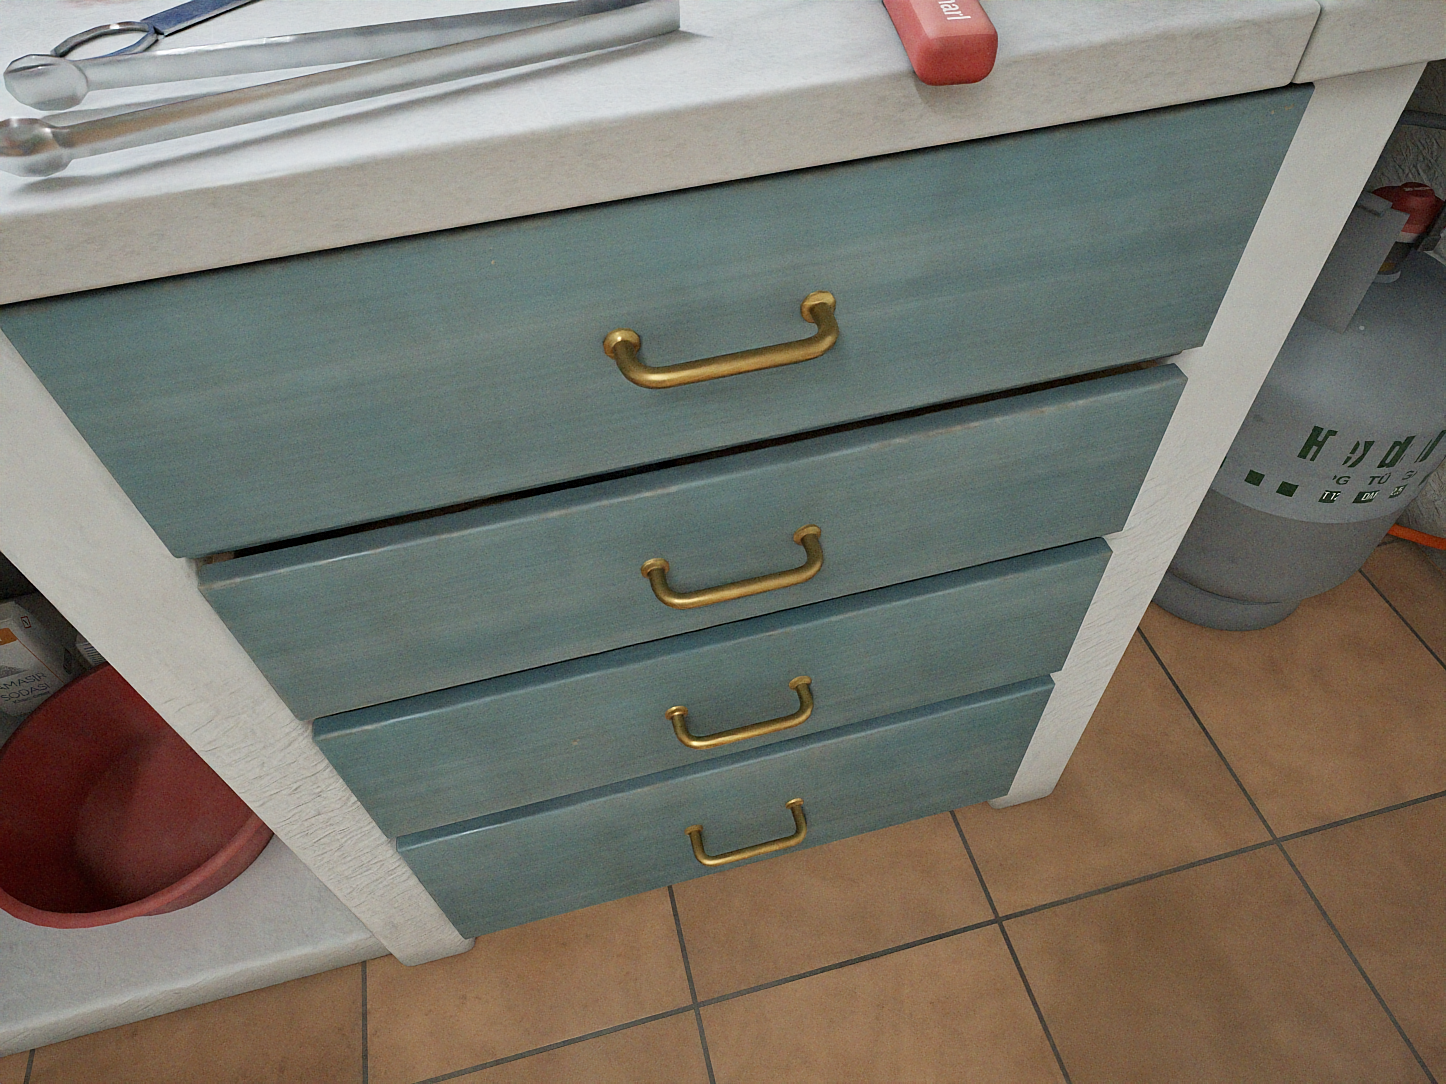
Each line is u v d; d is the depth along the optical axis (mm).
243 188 343
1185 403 619
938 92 382
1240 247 503
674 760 769
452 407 453
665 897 1047
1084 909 1021
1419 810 1076
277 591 515
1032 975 981
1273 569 1093
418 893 875
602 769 751
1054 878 1044
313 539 683
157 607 527
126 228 343
